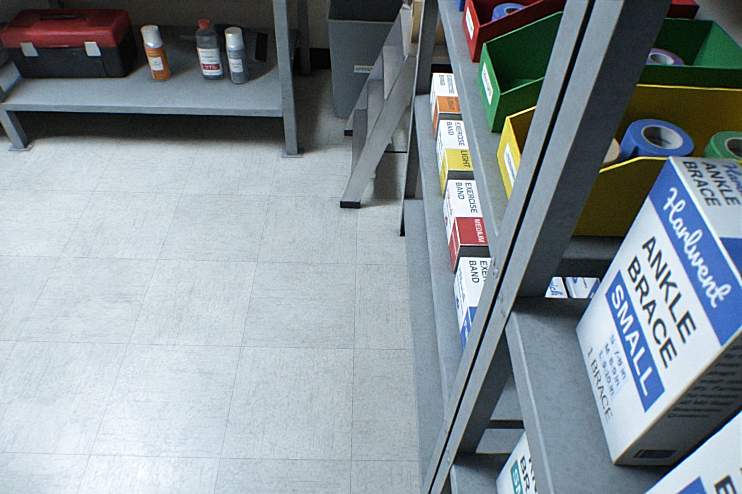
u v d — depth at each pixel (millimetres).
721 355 280
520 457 627
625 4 284
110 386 1361
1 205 1791
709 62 700
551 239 441
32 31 1848
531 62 736
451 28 863
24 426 1279
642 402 352
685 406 322
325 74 2448
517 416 798
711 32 696
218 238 1728
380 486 1222
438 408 1188
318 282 1622
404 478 1237
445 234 1050
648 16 305
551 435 404
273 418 1323
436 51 1533
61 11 1961
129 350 1435
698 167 326
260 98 1930
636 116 595
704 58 711
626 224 540
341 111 2188
